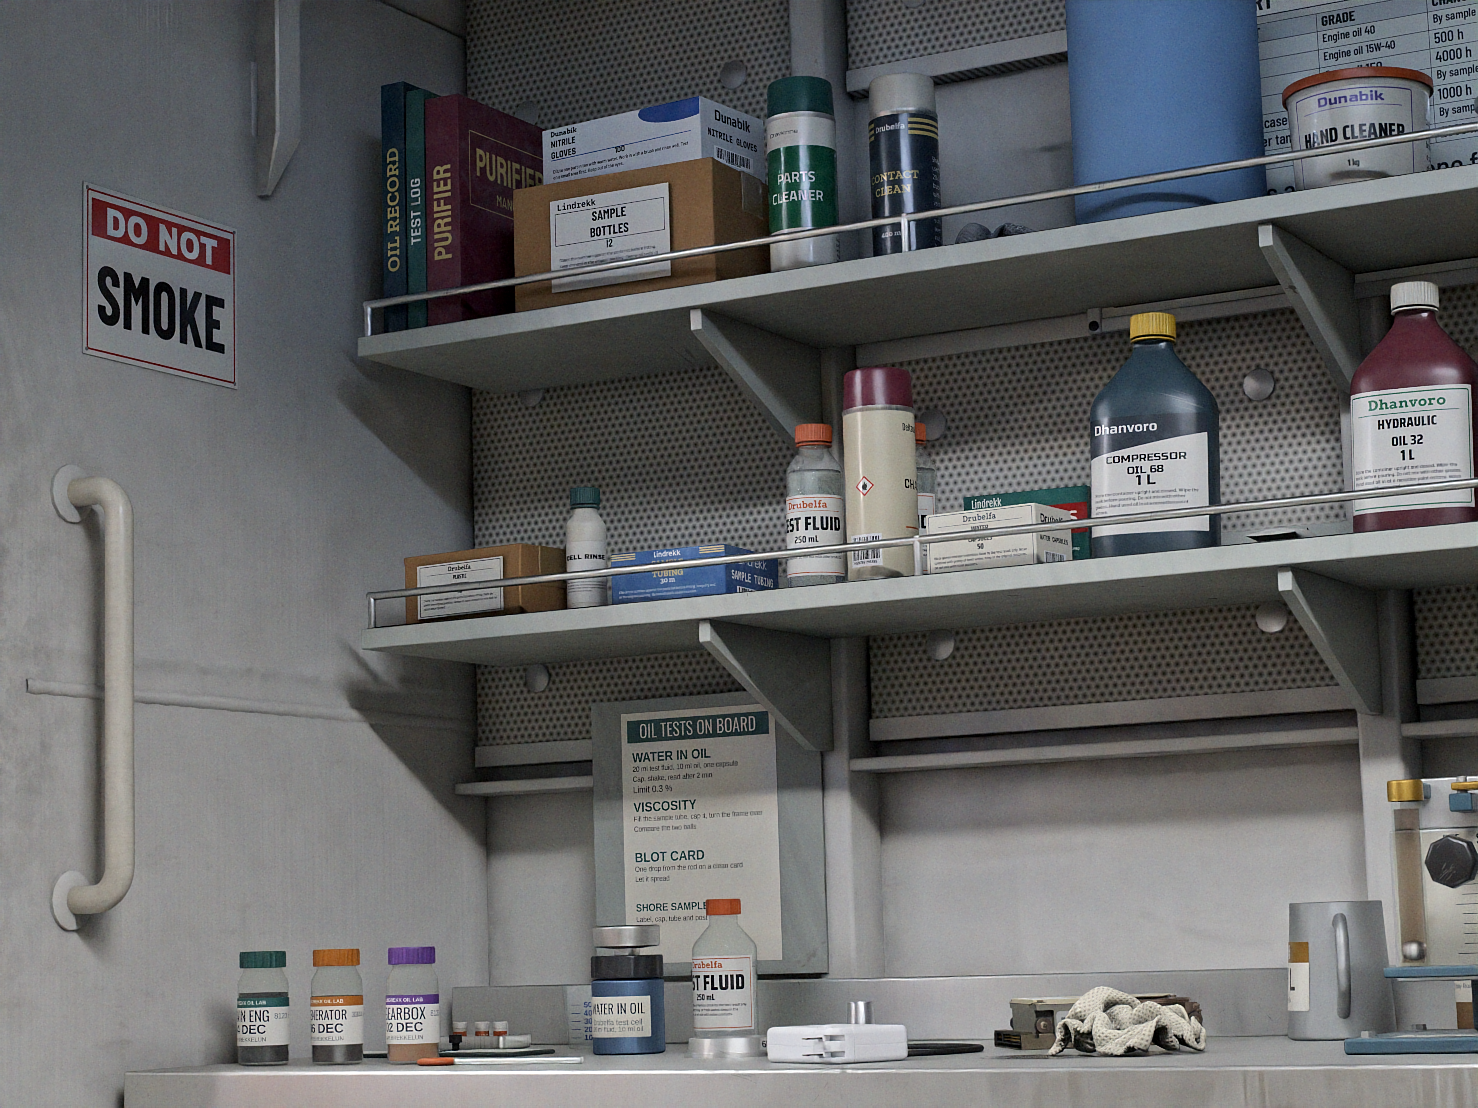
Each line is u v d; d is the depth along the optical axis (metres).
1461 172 2.320
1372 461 2.427
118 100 2.670
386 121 2.885
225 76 2.813
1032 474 2.794
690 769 2.891
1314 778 2.656
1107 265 2.548
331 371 2.922
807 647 2.792
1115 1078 2.077
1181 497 2.488
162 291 2.698
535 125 3.123
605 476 3.032
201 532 2.719
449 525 3.081
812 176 2.678
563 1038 2.898
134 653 2.620
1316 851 2.648
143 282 2.676
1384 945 2.430
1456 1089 1.957
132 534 2.527
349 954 2.552
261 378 2.820
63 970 2.500
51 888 2.495
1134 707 2.715
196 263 2.746
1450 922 2.194
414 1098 2.371
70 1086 2.494
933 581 2.512
